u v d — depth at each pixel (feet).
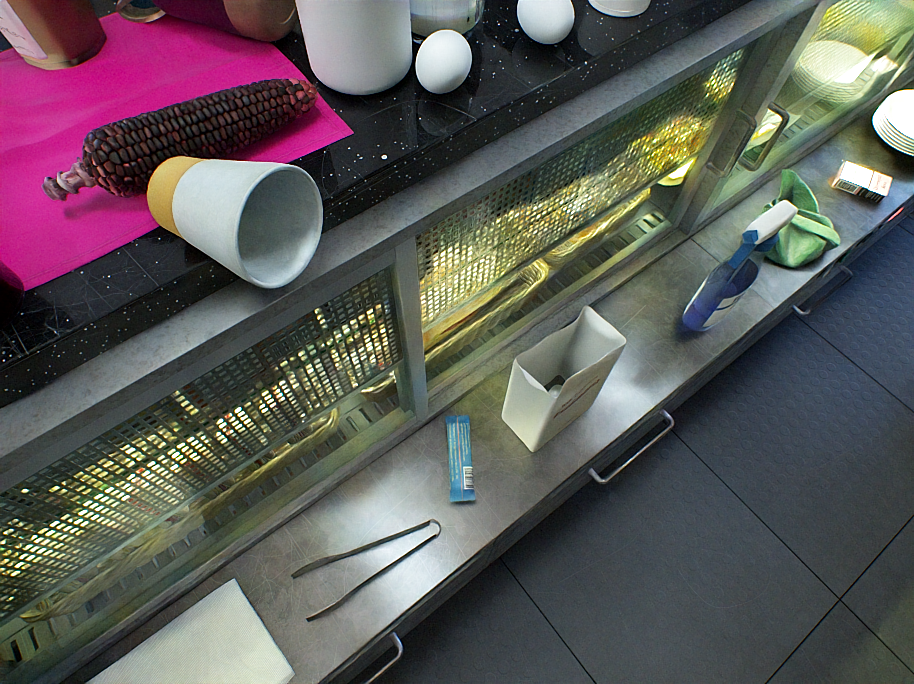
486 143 1.657
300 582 2.437
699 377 3.366
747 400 4.495
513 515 2.587
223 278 1.383
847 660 3.632
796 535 4.001
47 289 1.264
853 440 4.348
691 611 3.754
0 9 1.446
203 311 1.379
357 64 1.484
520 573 3.851
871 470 4.236
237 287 1.415
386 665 2.700
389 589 2.429
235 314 1.377
